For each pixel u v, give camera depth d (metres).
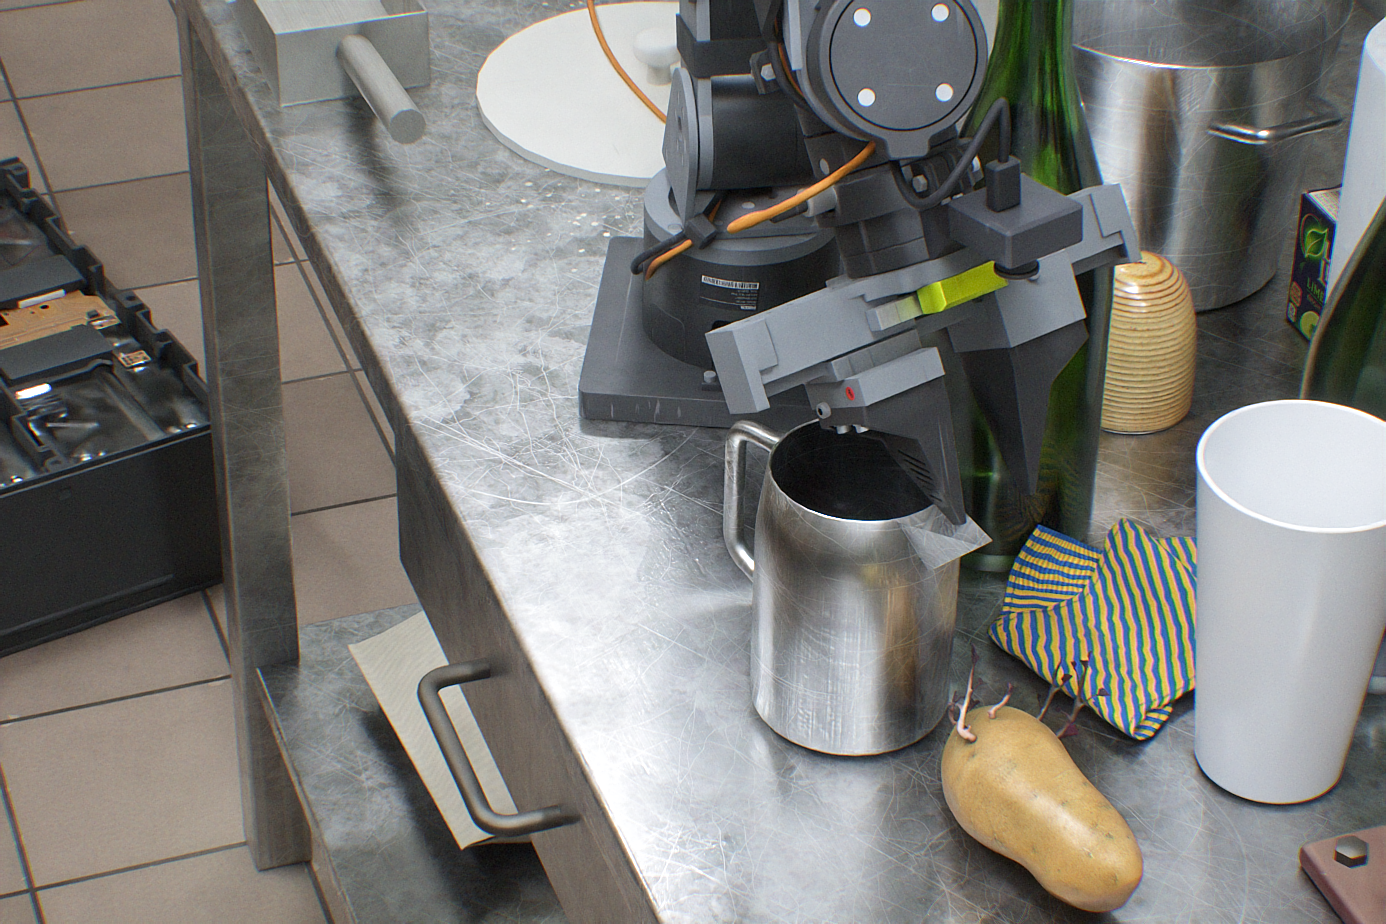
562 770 1.389
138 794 2.626
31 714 2.705
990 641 1.428
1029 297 1.276
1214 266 1.624
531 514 1.499
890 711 1.347
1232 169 1.586
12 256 3.028
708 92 1.487
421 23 1.802
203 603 2.829
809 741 1.358
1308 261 1.610
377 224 1.703
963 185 1.240
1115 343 1.535
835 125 1.218
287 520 2.376
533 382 1.587
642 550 1.478
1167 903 1.295
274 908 2.521
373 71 1.747
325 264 1.683
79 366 2.871
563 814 1.455
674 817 1.332
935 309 1.245
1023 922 1.285
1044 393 1.287
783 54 1.245
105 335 2.917
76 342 2.888
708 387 1.554
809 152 1.264
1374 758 1.369
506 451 1.539
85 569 2.766
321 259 1.690
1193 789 1.351
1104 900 1.264
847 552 1.301
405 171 1.748
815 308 1.243
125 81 3.578
